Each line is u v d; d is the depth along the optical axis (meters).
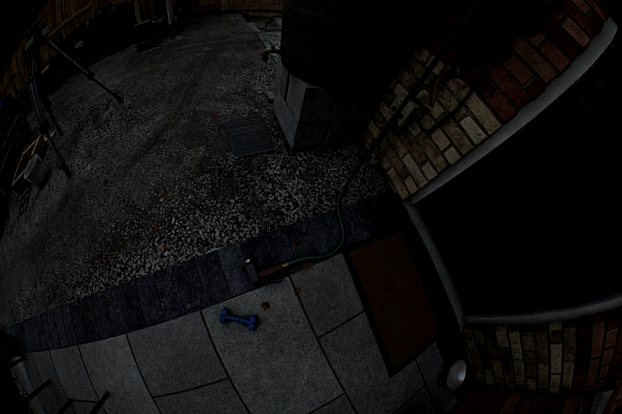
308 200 0.892
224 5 1.733
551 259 0.405
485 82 0.426
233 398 0.475
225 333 0.573
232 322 0.597
